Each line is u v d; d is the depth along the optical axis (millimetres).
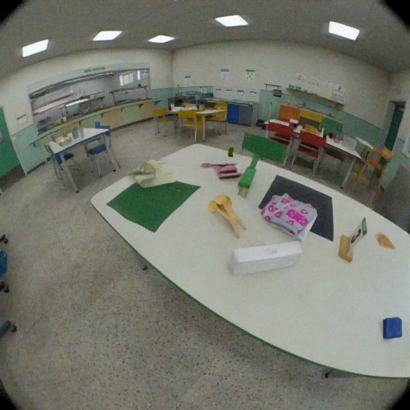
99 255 1076
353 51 1308
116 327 696
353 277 312
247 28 2180
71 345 526
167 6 1264
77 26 973
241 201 577
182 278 356
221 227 481
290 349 215
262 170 772
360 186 1987
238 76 3882
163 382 487
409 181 738
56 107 3712
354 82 1983
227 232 466
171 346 653
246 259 318
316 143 1747
